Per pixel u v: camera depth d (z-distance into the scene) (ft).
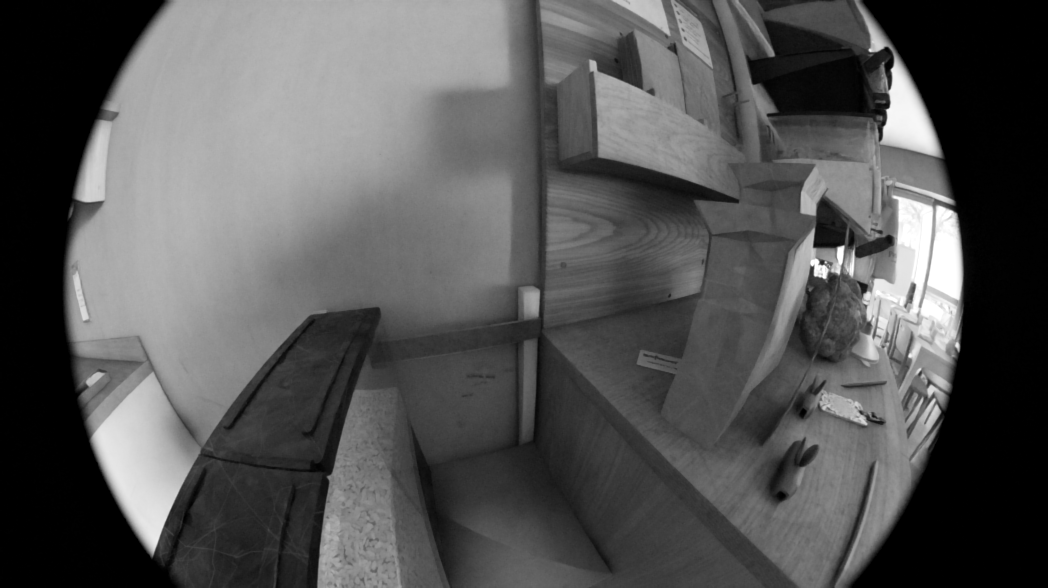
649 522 0.497
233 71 0.356
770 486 0.263
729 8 0.839
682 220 1.384
